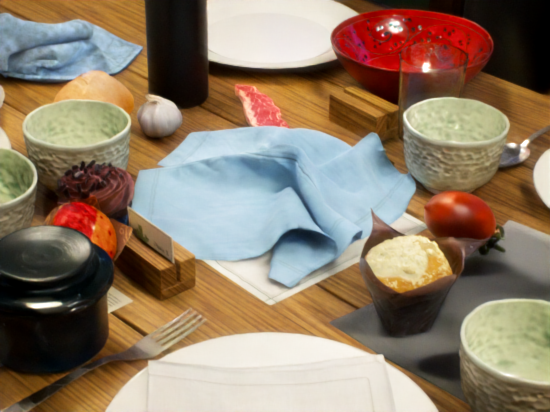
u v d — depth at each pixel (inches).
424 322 41.40
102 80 52.32
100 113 50.58
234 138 53.31
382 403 37.67
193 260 43.50
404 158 50.69
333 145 53.06
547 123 56.33
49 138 50.50
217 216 48.01
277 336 40.28
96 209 43.54
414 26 60.71
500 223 48.51
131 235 44.57
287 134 52.35
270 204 48.95
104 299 39.97
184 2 54.00
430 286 39.51
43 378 39.49
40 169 48.13
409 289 39.93
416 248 40.38
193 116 56.24
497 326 38.74
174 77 55.83
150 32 55.29
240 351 39.72
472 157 48.27
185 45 55.08
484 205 45.28
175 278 43.27
